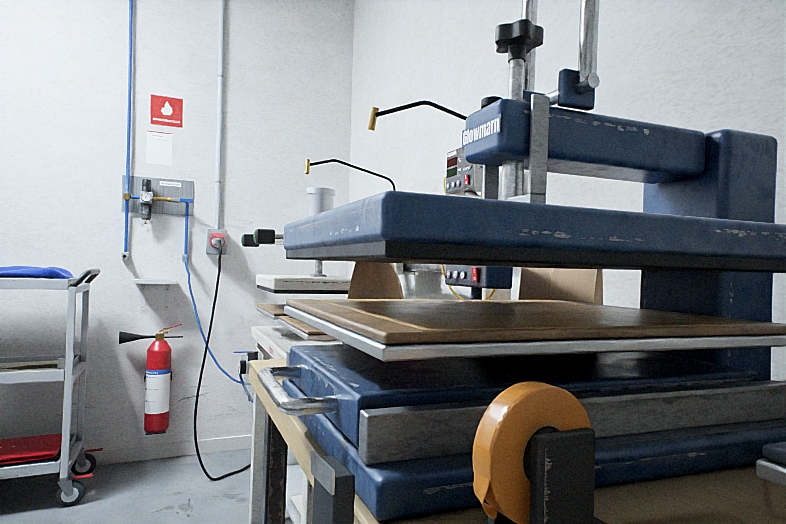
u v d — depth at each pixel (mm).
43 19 2501
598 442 505
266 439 1016
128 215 2635
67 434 2136
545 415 345
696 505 459
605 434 520
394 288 914
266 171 2887
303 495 1234
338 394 501
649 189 837
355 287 916
